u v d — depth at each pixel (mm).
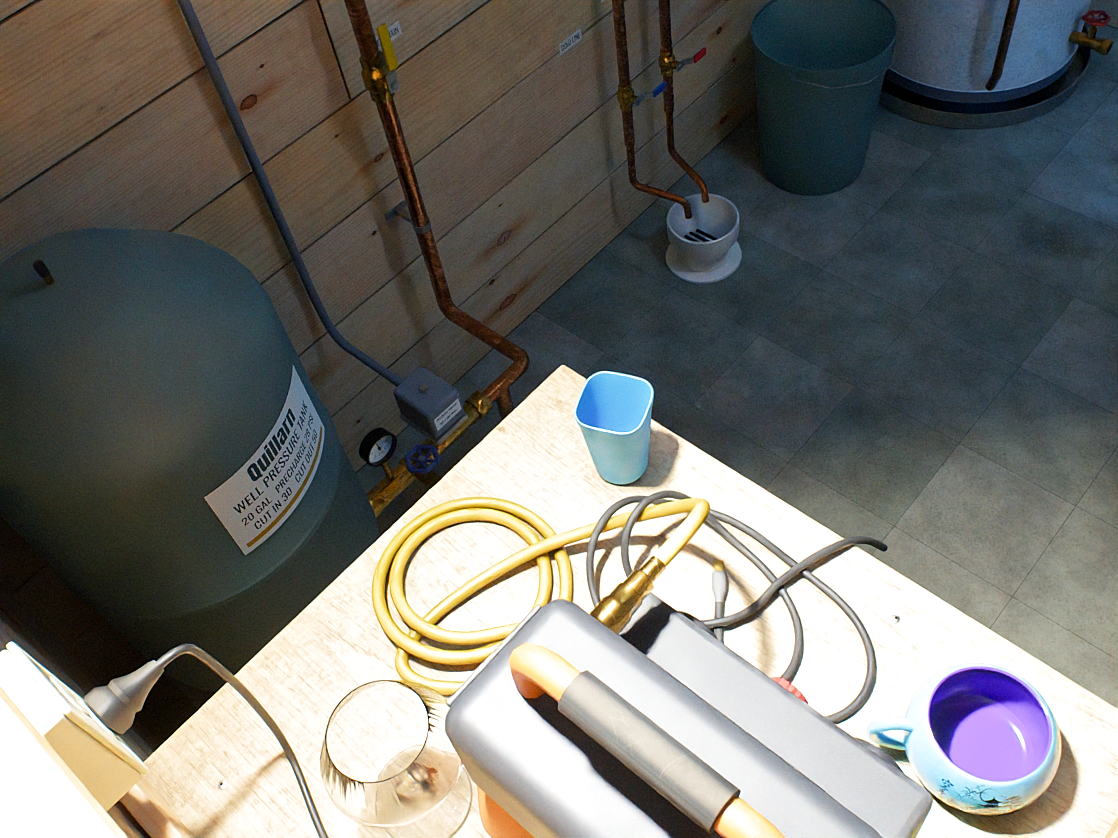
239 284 1230
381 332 2014
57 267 1147
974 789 764
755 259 2398
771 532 967
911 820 654
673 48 2288
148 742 1541
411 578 980
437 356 2186
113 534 1171
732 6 2383
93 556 1206
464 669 922
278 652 951
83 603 1774
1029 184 2441
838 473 2045
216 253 1261
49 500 1118
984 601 1860
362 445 1689
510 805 638
